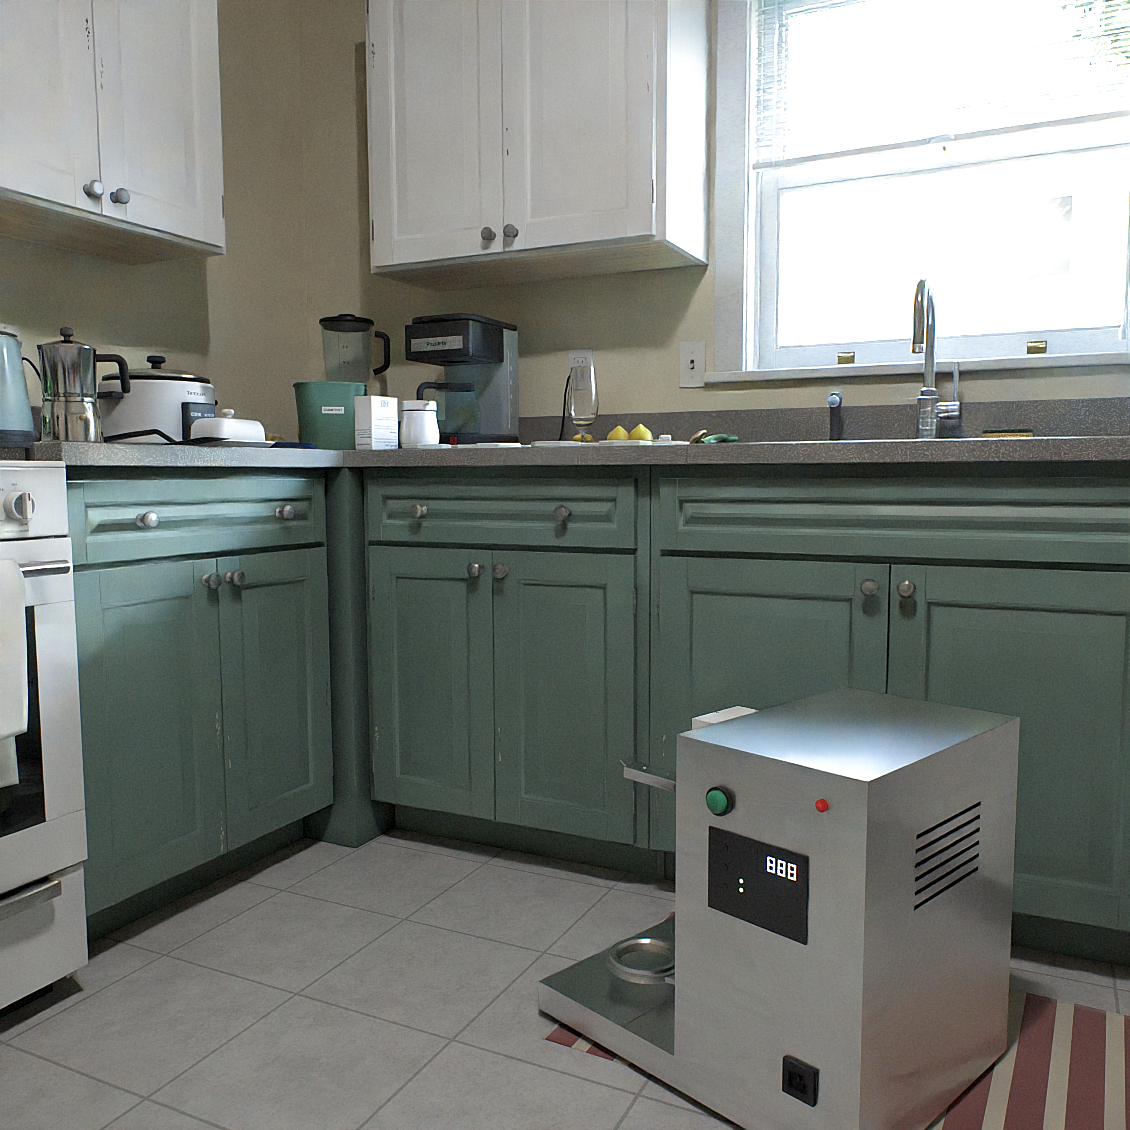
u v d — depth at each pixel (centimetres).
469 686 213.2
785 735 130.5
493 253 233.7
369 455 215.2
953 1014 131.0
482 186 232.5
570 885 206.1
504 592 207.1
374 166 245.4
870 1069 116.0
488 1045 148.5
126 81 201.7
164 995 163.2
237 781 197.9
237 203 272.0
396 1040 149.9
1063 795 163.1
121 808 173.7
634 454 187.7
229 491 193.0
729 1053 128.4
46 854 153.6
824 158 227.9
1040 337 218.3
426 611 216.4
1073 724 161.5
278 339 288.4
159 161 209.1
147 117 206.0
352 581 221.6
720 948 128.3
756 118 239.9
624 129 216.6
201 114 218.6
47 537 156.5
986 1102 134.3
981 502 165.1
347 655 222.9
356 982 167.1
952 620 168.7
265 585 204.0
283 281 289.3
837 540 175.7
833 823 114.6
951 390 220.8
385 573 220.3
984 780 132.8
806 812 117.2
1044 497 160.4
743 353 239.4
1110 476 157.7
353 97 284.7
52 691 153.4
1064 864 164.2
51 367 166.0
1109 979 167.0
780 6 240.3
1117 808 160.2
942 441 163.3
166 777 181.9
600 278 255.8
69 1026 154.1
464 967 172.0
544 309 263.6
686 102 223.8
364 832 229.1
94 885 168.7
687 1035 133.5
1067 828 163.3
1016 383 214.9
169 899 197.8
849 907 113.9
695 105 229.3
